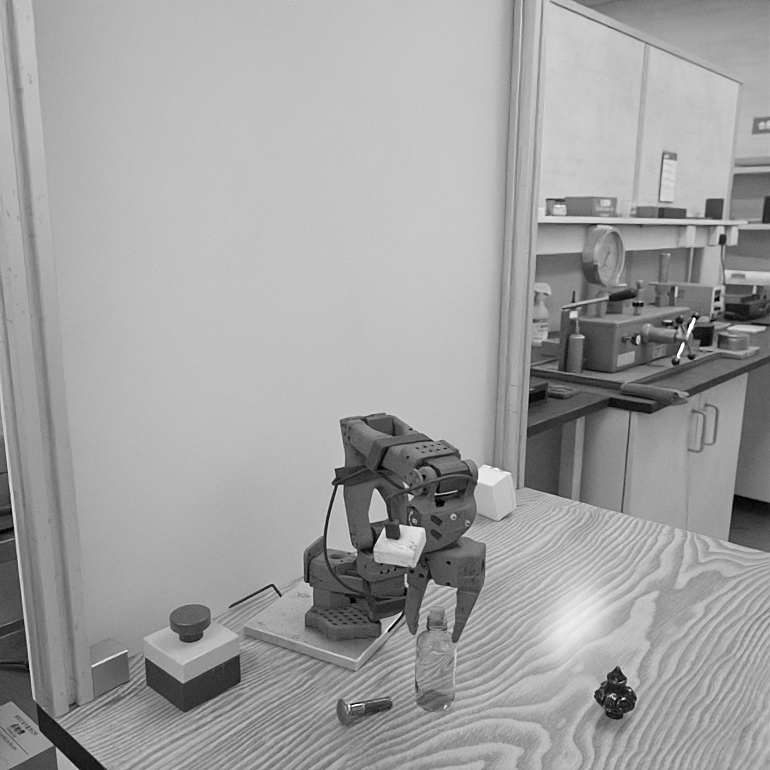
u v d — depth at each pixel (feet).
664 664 2.595
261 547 3.005
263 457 2.939
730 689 2.458
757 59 17.299
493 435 4.237
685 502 6.706
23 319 2.027
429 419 3.744
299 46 2.763
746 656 2.647
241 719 2.290
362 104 3.054
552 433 6.125
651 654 2.655
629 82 9.602
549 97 8.277
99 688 2.391
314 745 2.178
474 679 2.500
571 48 8.454
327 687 2.451
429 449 2.271
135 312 2.422
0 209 1.948
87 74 2.187
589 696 2.416
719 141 12.210
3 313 2.063
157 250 2.448
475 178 3.728
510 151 3.893
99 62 2.208
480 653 2.652
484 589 3.116
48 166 2.142
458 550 2.208
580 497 6.042
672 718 2.311
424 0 3.242
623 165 9.839
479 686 2.463
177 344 2.561
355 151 3.065
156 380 2.520
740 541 9.730
